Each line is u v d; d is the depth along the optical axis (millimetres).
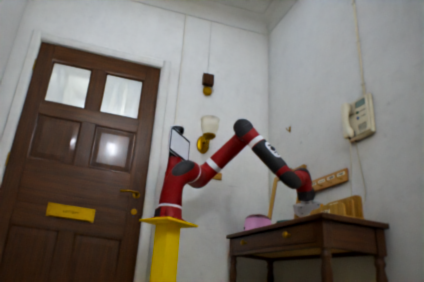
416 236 1376
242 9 2947
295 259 2010
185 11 2944
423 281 1315
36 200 2190
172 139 2016
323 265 1393
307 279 1958
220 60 2865
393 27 1689
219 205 2440
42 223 2152
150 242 2241
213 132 2430
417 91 1493
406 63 1576
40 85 2454
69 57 2577
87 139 2396
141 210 2312
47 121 2383
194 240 2319
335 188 1875
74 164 2319
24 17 2606
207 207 2416
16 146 2275
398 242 1448
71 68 2573
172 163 2025
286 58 2665
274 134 2628
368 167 1679
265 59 2972
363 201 1670
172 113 2604
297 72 2472
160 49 2774
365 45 1854
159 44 2788
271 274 2223
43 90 2446
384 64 1701
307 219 1511
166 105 2615
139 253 2205
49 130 2364
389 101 1630
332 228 1446
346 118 1800
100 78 2575
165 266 1797
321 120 2103
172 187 1929
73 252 2146
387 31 1722
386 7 1758
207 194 2448
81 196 2258
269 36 3032
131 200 2320
